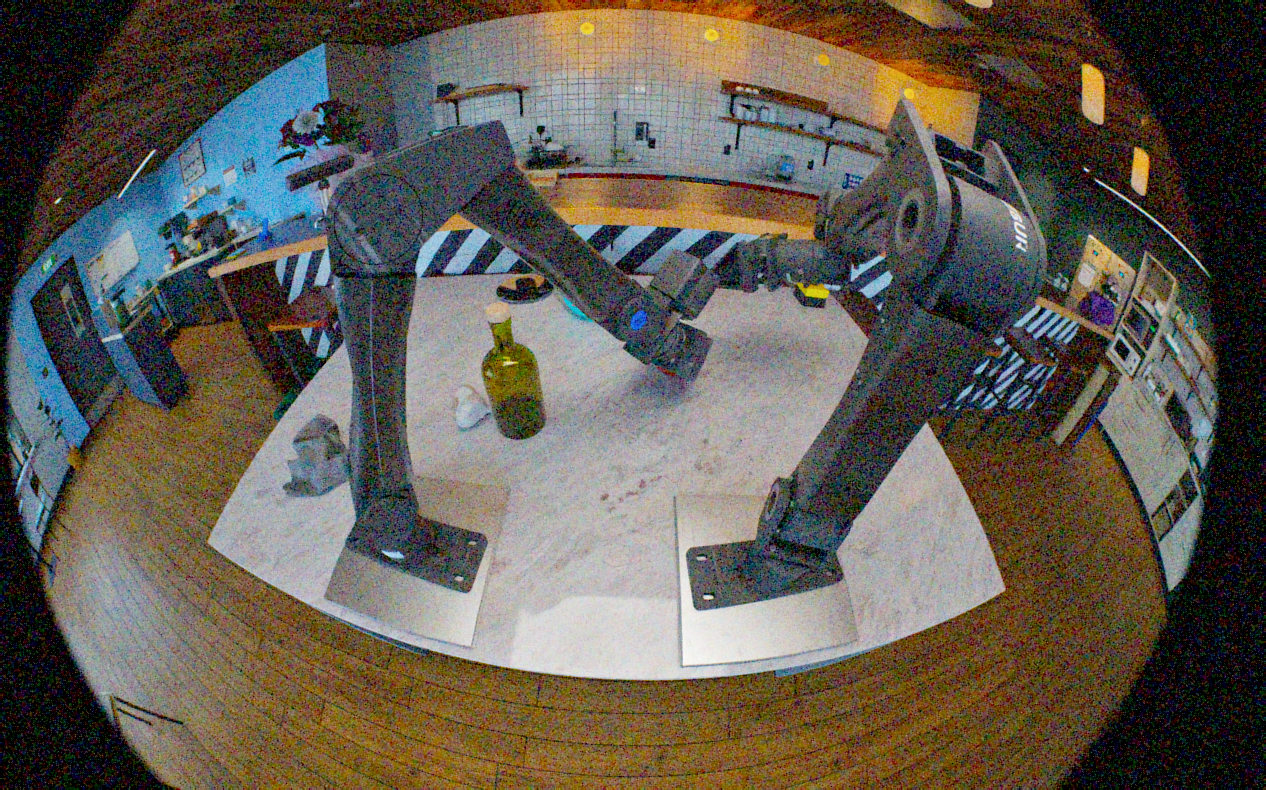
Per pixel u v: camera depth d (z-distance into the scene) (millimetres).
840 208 305
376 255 177
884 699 713
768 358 689
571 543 407
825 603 322
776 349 714
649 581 371
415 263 203
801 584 335
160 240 2138
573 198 1004
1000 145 1808
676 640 317
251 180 2255
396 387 238
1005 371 1565
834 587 335
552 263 269
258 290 1269
